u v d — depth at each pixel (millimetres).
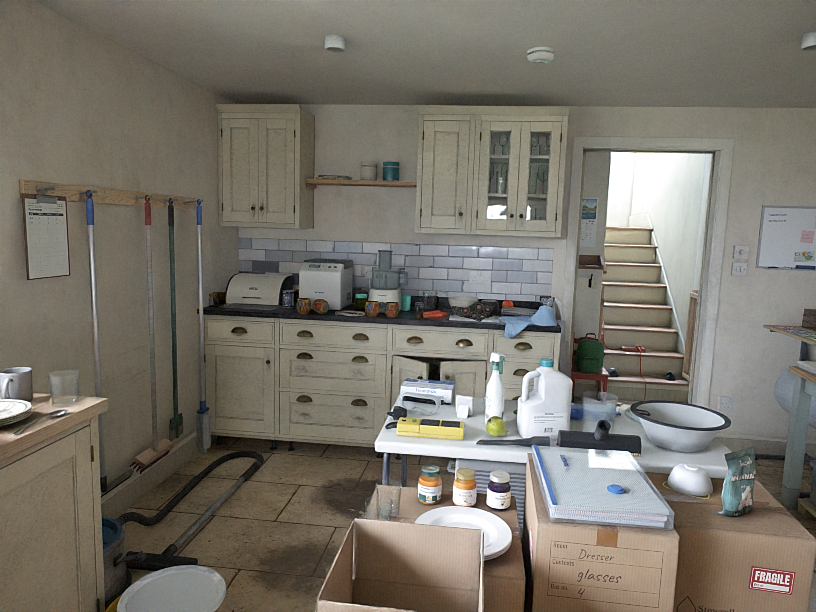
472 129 3548
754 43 2437
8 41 2101
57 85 2349
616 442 1896
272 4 2172
